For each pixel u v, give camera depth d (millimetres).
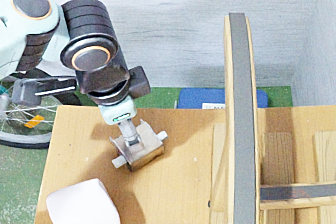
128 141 480
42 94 436
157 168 561
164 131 600
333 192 446
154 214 515
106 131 612
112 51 356
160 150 561
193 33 1365
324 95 1100
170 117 615
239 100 367
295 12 1247
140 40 1417
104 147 594
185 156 568
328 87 1071
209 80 1532
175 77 1539
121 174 562
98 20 352
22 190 1360
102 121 625
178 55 1450
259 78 1495
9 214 1300
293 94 1456
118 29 1392
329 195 445
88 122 626
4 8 316
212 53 1424
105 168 571
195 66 1482
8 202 1331
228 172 327
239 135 343
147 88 443
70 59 350
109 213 438
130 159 546
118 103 431
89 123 625
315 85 1194
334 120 565
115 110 429
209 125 596
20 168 1420
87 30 342
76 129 620
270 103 1473
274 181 498
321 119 570
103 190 450
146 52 1457
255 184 311
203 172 547
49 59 352
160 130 602
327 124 563
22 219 1284
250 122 350
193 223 498
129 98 434
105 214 437
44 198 547
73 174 569
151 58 1477
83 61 348
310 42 1271
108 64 376
